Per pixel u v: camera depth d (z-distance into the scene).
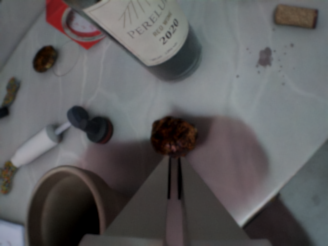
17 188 0.406
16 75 0.503
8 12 0.477
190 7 0.329
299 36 0.251
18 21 0.504
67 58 0.426
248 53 0.274
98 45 0.395
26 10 0.500
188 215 0.108
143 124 0.315
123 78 0.351
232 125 0.263
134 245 0.081
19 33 0.524
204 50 0.302
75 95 0.390
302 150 0.224
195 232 0.095
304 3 0.256
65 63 0.425
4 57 0.536
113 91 0.353
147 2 0.191
